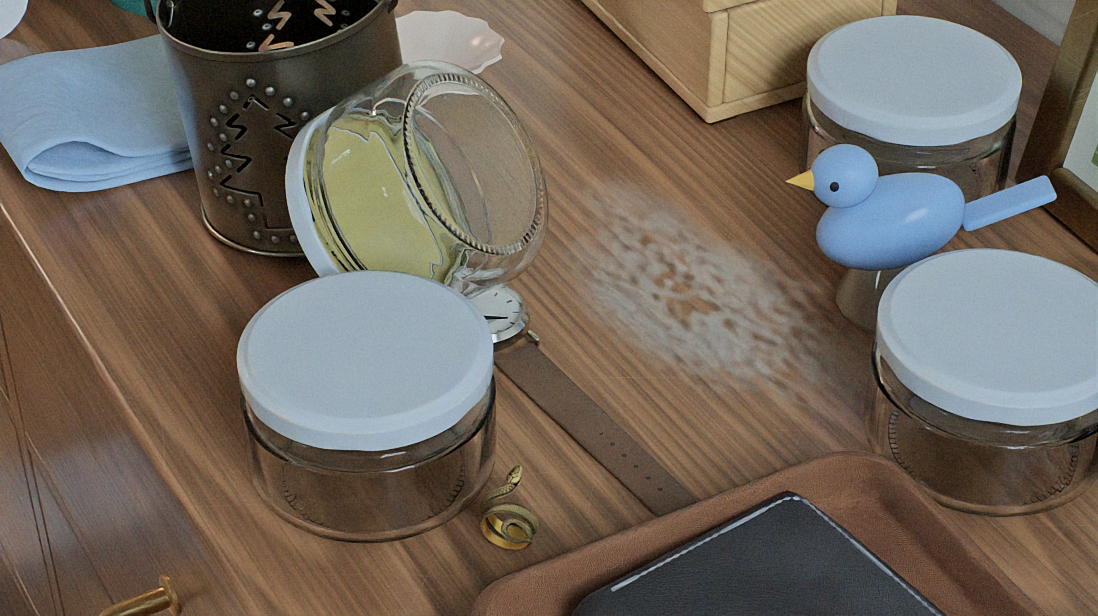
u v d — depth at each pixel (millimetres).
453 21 928
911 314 692
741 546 656
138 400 745
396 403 657
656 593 639
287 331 685
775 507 670
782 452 724
